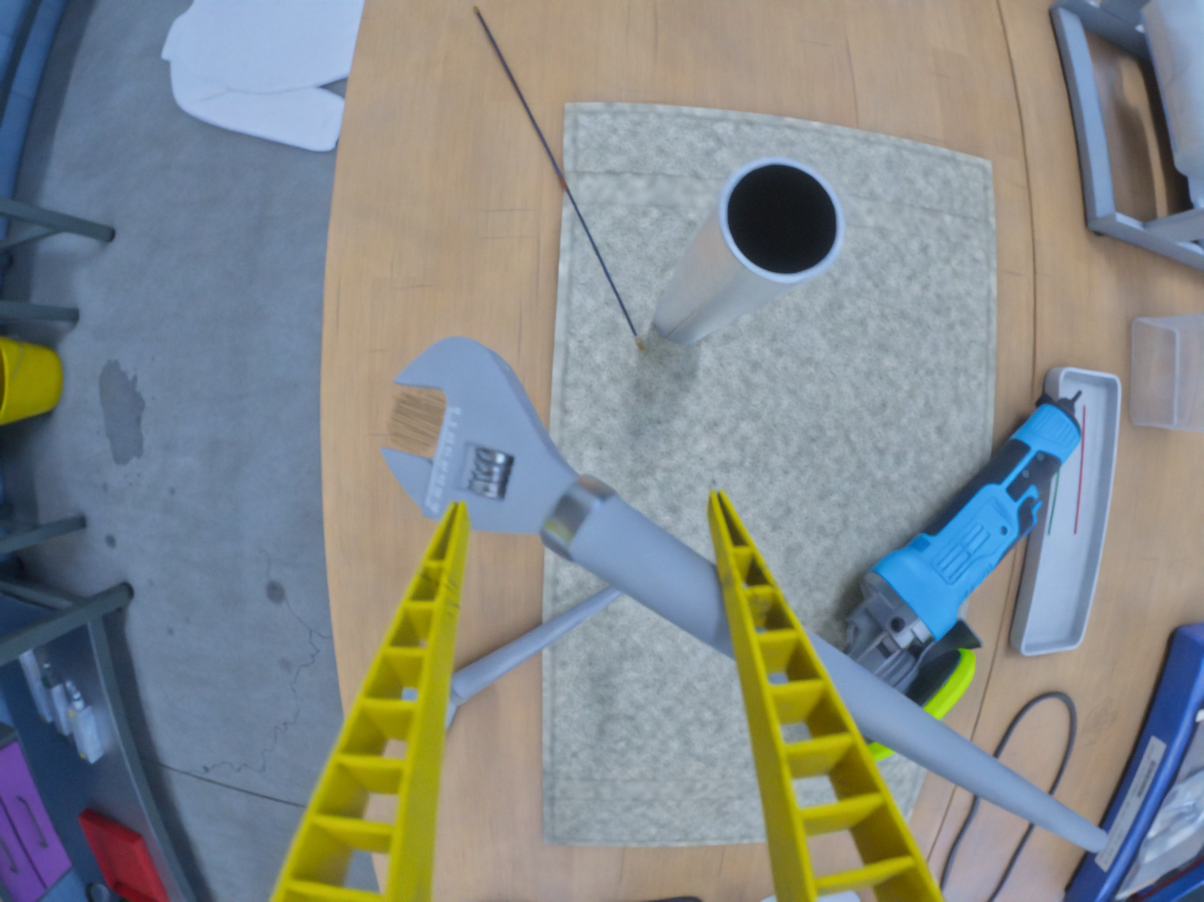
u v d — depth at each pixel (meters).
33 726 1.225
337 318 0.412
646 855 0.469
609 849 0.468
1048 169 0.389
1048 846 0.478
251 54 1.166
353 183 0.399
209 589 1.363
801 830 0.084
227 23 1.148
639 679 0.440
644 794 0.455
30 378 1.138
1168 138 0.376
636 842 0.463
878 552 0.427
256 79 1.176
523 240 0.405
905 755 0.132
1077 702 0.452
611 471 0.421
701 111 0.388
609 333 0.409
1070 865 0.485
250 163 1.223
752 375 0.412
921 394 0.412
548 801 0.457
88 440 1.315
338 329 0.413
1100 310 0.404
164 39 1.162
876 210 0.395
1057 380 0.392
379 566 0.436
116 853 1.279
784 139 0.390
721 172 0.394
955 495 0.422
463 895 0.479
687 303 0.260
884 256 0.400
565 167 0.394
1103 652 0.445
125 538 1.350
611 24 0.382
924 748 0.128
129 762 1.237
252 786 1.445
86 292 1.261
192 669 1.396
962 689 0.318
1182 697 0.400
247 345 1.282
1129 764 0.466
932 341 0.407
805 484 0.421
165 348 1.283
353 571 0.436
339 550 0.434
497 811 0.464
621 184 0.396
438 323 0.413
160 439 1.313
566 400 0.415
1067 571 0.430
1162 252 0.383
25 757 0.864
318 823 0.085
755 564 0.141
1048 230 0.396
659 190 0.396
